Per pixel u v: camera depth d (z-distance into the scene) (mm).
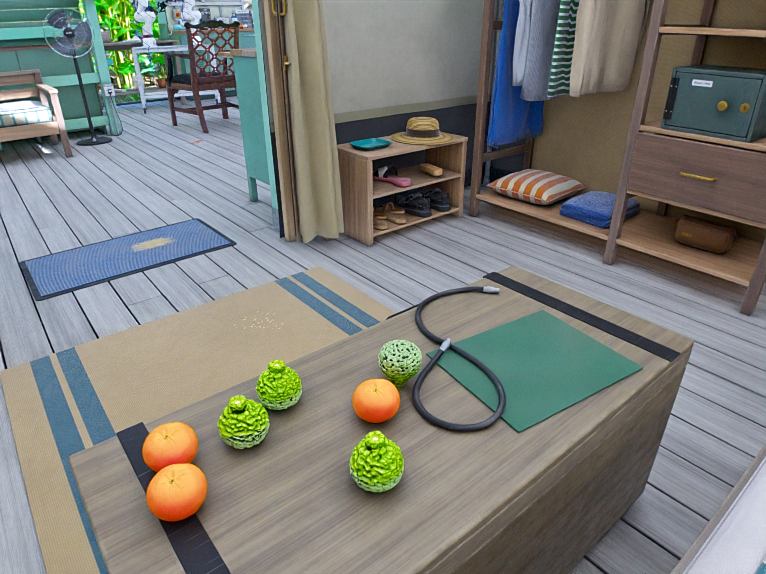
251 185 3090
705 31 1748
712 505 1164
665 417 1036
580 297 1124
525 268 2291
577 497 848
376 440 646
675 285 2137
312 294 2077
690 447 1327
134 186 3468
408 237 2618
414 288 2130
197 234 2659
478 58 3008
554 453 722
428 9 2659
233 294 2082
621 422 852
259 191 3331
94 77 4805
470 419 786
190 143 4676
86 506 644
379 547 595
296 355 1704
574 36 2256
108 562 576
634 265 2312
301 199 2282
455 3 2759
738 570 449
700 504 1167
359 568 572
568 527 879
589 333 996
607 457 874
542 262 2346
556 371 884
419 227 2749
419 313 1049
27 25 4380
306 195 2302
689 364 1649
